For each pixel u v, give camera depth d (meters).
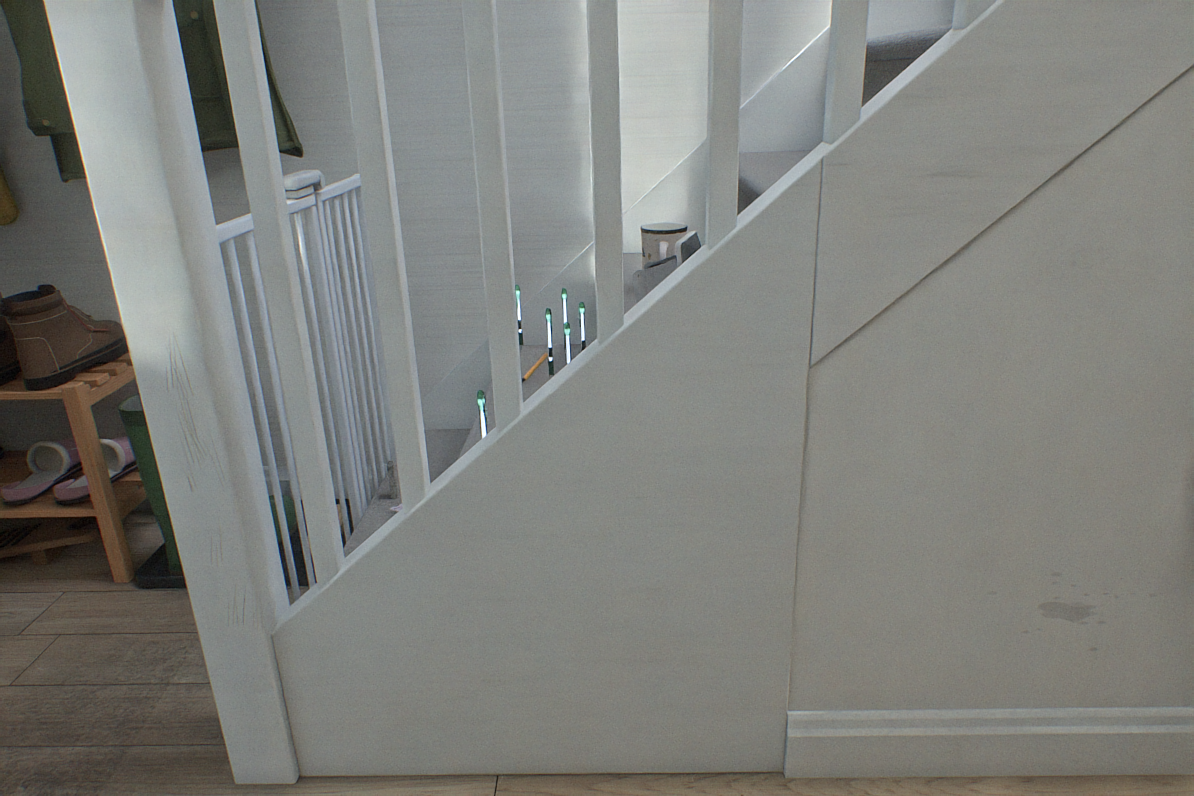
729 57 0.866
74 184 1.748
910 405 0.991
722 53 0.865
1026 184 0.892
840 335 0.957
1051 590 1.079
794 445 1.007
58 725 1.329
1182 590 1.076
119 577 1.708
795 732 1.155
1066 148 0.878
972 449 1.010
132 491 1.734
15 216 1.711
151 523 1.950
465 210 1.752
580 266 1.774
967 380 0.979
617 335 0.962
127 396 1.919
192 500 1.034
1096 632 1.101
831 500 1.039
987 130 0.873
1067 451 1.009
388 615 1.107
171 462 1.015
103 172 0.892
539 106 1.674
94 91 0.863
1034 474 1.020
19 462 1.883
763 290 0.939
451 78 1.659
